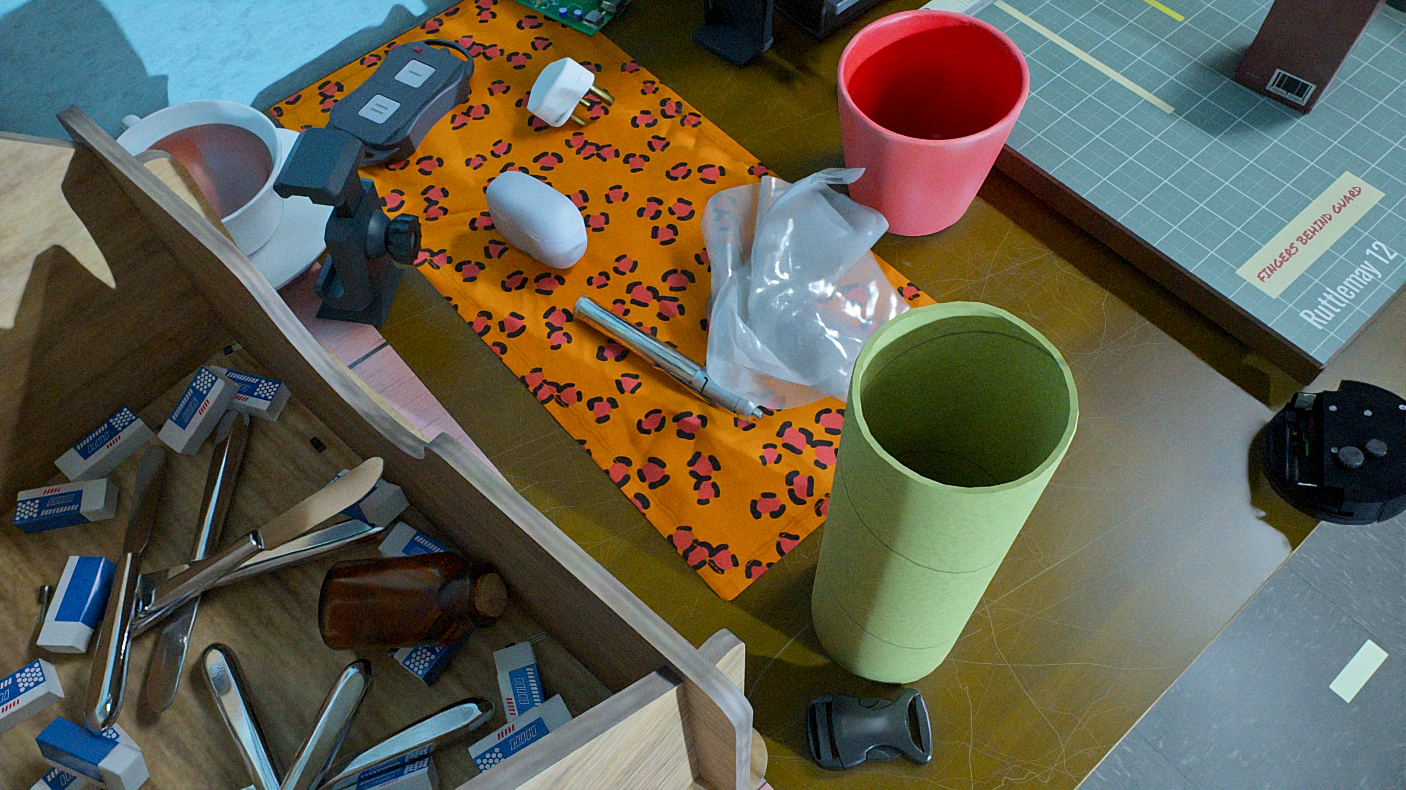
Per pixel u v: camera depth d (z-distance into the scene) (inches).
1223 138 24.84
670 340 23.76
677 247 25.15
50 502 20.20
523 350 23.75
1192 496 21.38
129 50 25.06
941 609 15.93
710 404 22.48
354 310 23.69
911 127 26.03
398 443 16.30
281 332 16.62
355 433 18.88
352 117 26.71
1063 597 20.37
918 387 15.60
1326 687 47.79
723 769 15.39
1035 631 20.04
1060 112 25.46
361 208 21.98
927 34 24.03
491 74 28.48
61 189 17.64
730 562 20.94
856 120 22.19
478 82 28.33
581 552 13.17
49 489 20.35
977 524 13.12
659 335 23.84
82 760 16.87
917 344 14.50
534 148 27.00
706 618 20.39
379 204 22.96
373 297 23.41
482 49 29.01
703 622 20.35
